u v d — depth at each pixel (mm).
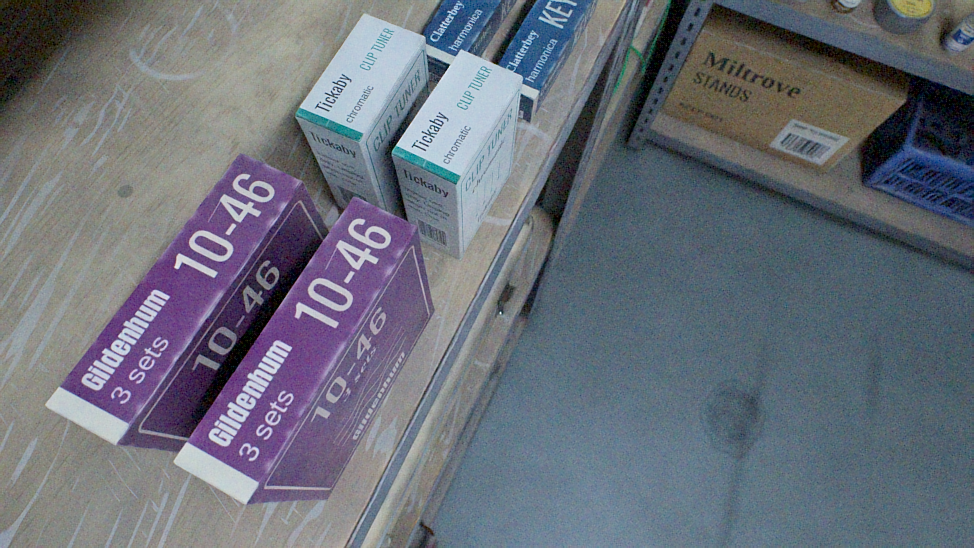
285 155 375
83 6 413
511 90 284
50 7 412
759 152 1427
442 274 349
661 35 1555
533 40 383
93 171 366
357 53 289
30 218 353
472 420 1171
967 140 1458
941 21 1016
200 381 233
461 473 1227
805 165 1406
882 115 1200
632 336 1349
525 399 1288
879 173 1338
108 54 399
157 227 354
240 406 204
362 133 272
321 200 364
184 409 231
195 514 297
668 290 1394
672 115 1448
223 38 408
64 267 343
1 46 398
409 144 271
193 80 394
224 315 228
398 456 317
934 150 1430
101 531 293
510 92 283
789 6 1020
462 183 272
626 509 1212
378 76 284
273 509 299
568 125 405
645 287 1395
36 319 331
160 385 208
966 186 1265
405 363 328
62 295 336
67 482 301
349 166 300
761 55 1196
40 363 322
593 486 1227
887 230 1386
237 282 226
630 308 1374
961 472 1263
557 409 1282
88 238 350
